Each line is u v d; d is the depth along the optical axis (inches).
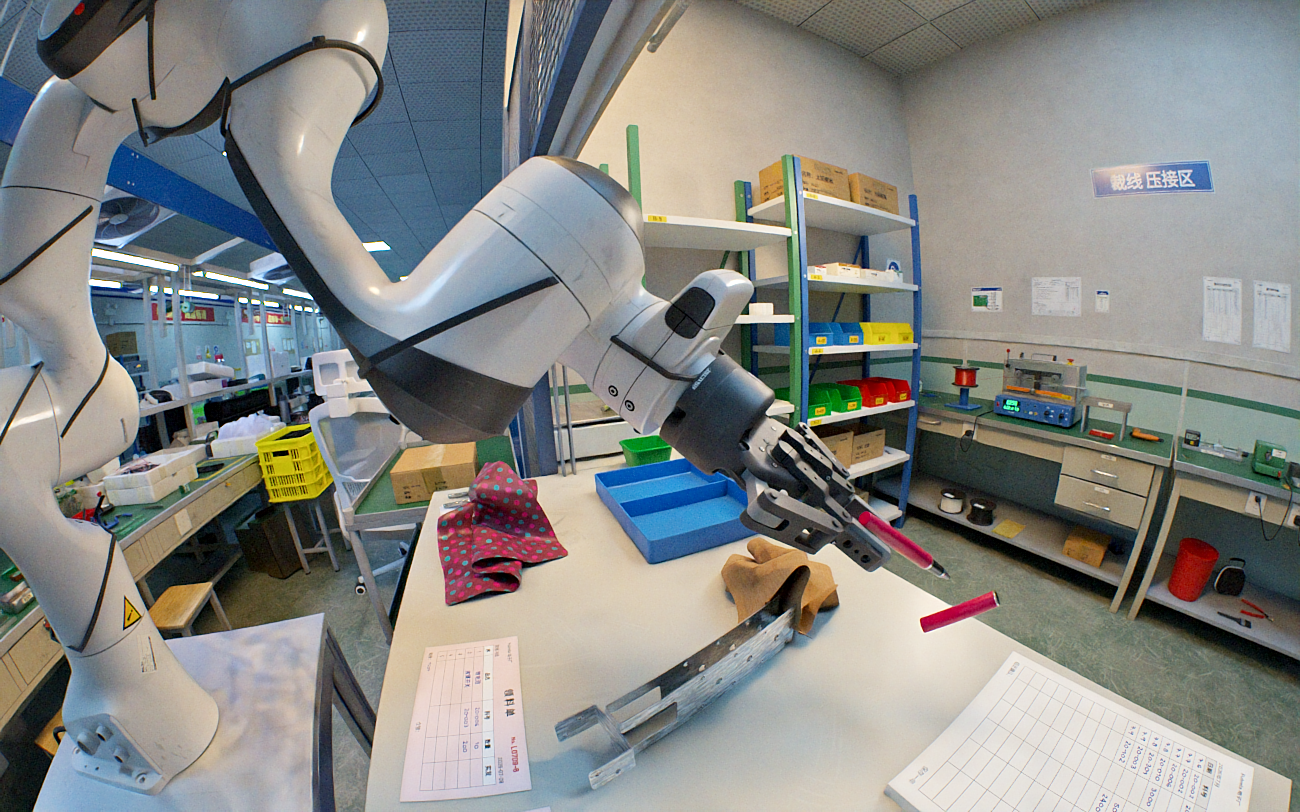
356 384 54.05
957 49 66.91
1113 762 4.83
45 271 3.24
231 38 3.93
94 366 5.98
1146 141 35.98
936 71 75.44
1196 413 37.89
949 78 72.98
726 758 9.88
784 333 71.69
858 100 82.02
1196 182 28.94
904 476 84.30
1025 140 61.49
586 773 9.49
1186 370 39.32
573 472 36.09
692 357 9.94
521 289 7.07
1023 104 58.44
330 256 6.37
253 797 6.07
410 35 63.35
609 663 14.32
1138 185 41.08
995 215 74.45
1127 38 28.76
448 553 20.96
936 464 101.04
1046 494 71.11
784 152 75.95
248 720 9.03
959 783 6.86
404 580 43.51
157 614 27.51
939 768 7.58
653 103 63.89
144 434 60.41
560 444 35.02
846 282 66.73
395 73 75.95
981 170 74.38
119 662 5.02
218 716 8.50
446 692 12.22
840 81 79.05
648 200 67.01
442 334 6.83
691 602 18.03
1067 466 51.89
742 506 27.72
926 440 103.73
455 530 22.83
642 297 10.65
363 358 6.65
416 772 8.66
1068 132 51.40
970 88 68.97
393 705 11.20
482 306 6.81
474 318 6.96
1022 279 71.87
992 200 74.09
